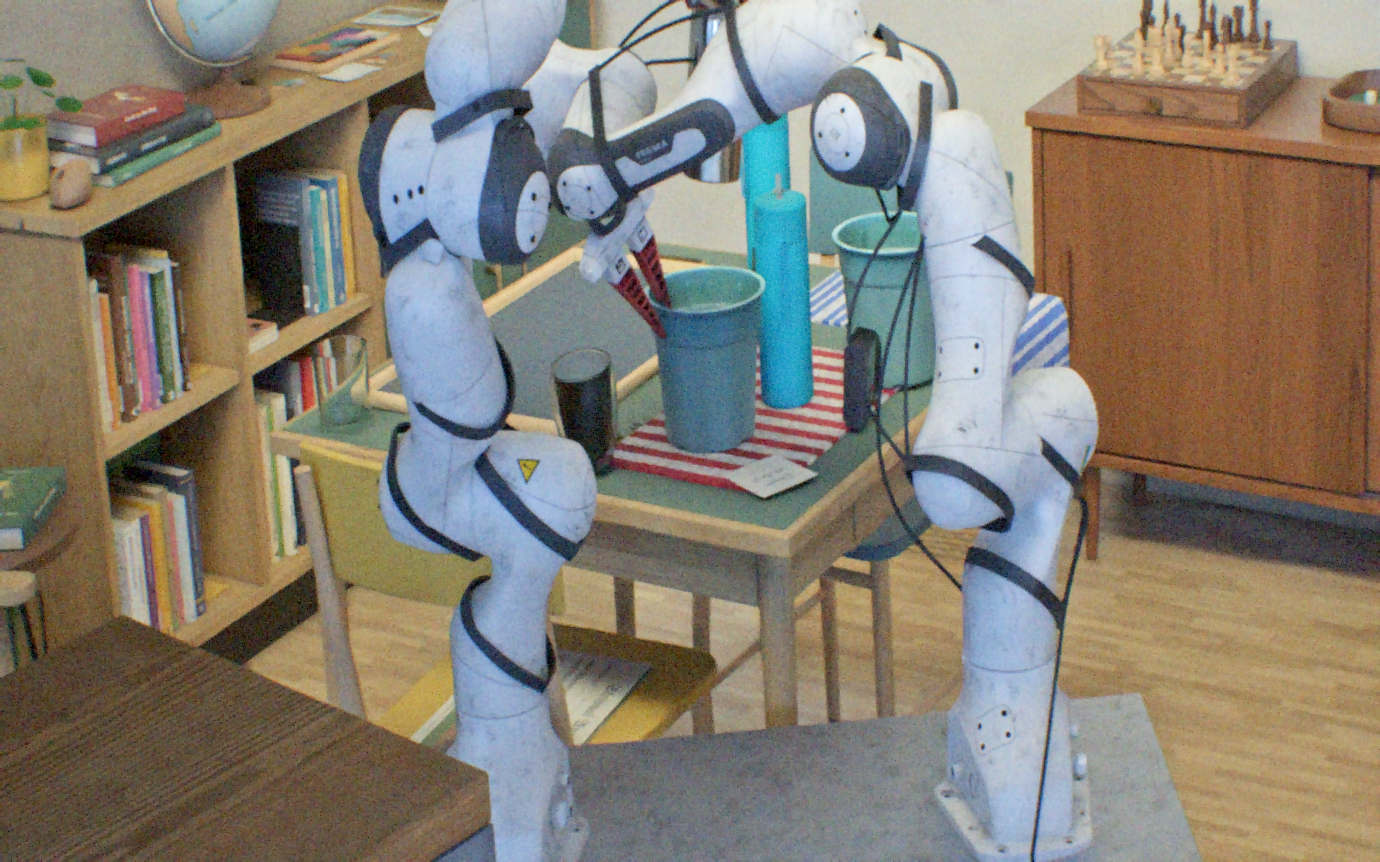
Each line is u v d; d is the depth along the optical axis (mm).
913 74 3023
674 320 3473
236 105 4927
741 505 3383
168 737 2259
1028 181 5406
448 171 2769
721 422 3512
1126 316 4936
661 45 5802
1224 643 4806
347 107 5119
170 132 4709
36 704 2329
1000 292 2970
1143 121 4819
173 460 5028
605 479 3488
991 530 3036
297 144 5210
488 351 2856
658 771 3246
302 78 5144
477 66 2761
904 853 3036
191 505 4834
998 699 3052
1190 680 4692
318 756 2211
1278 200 4719
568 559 2983
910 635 4930
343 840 2087
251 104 4937
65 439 4584
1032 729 3036
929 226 2985
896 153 2968
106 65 4958
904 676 4789
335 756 2209
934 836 3064
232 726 2269
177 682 2349
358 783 2166
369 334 5226
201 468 4993
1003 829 3013
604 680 3663
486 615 3008
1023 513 3050
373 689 4891
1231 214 4775
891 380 3671
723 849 3073
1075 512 5354
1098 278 4948
